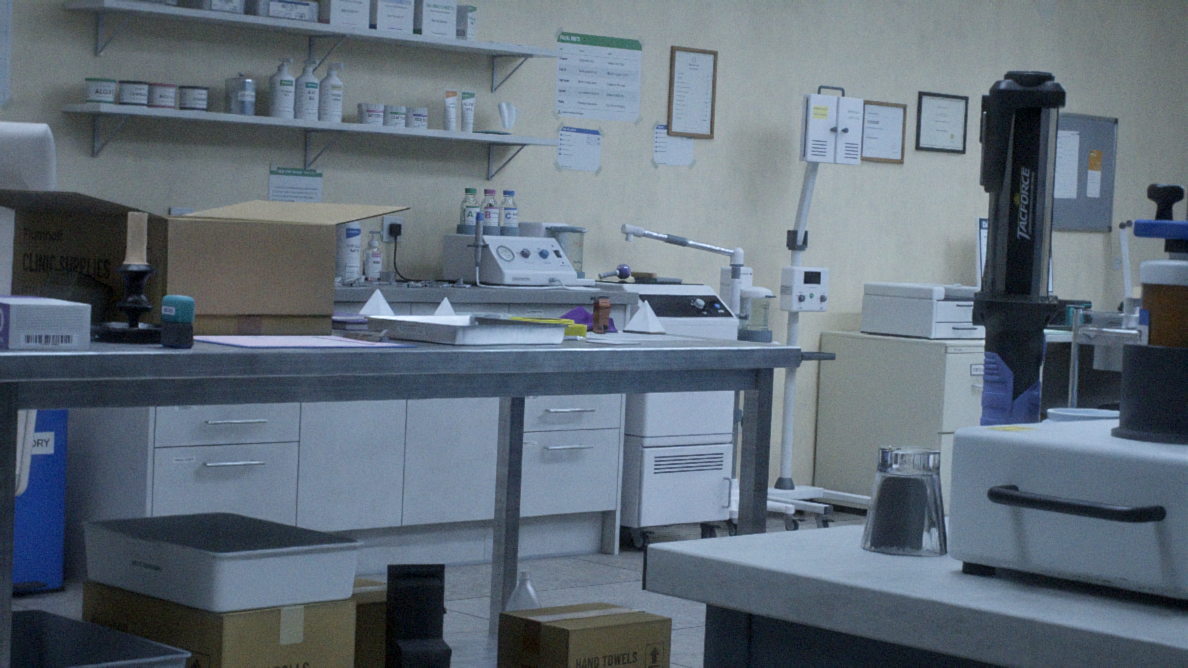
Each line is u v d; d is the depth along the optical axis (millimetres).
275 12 7088
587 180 8295
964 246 9852
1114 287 10655
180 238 3738
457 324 4170
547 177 8160
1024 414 1724
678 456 7874
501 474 4854
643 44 8439
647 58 8461
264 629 3780
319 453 6851
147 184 7024
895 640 1463
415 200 7753
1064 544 1485
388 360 3665
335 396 3652
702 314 7924
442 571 4255
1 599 3258
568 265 7650
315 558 3847
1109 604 1449
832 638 1532
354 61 7535
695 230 8700
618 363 4020
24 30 6700
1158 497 1435
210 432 6578
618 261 8432
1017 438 1513
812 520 8882
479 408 7275
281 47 7331
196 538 4153
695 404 7915
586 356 3966
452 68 7823
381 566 7130
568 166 8224
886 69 9410
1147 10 10681
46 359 3240
